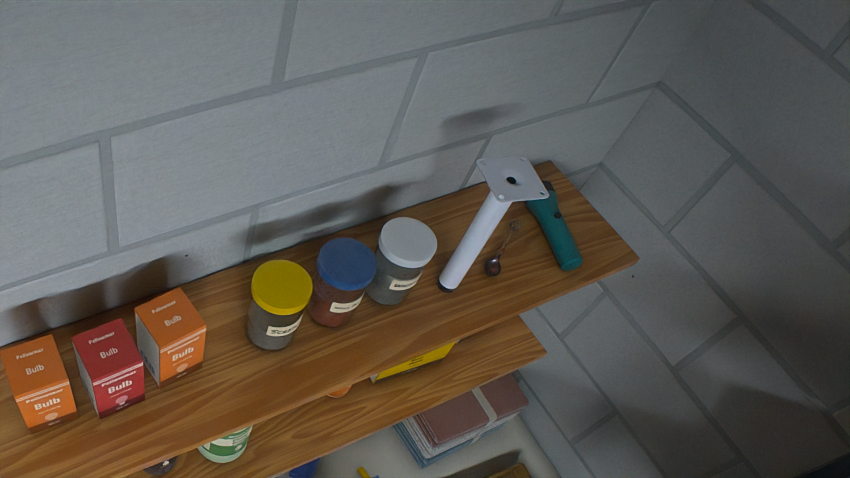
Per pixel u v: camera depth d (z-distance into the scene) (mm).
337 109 804
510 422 1729
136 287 943
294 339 938
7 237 750
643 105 1126
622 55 962
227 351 925
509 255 1029
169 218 845
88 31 577
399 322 958
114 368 778
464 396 1583
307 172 886
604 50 933
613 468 1482
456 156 1008
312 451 1190
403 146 927
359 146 885
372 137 880
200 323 813
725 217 1053
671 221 1154
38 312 894
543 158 1134
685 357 1217
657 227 1186
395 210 1069
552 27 839
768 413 1086
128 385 823
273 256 1011
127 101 661
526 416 1719
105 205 778
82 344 792
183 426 866
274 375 908
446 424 1544
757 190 988
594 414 1487
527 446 1695
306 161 865
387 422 1223
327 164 889
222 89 700
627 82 1036
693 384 1216
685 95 1047
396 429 1698
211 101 710
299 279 845
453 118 920
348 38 712
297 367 915
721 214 1058
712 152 1037
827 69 835
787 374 1035
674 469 1318
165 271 941
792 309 994
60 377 769
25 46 564
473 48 811
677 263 1168
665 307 1223
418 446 1621
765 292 1029
